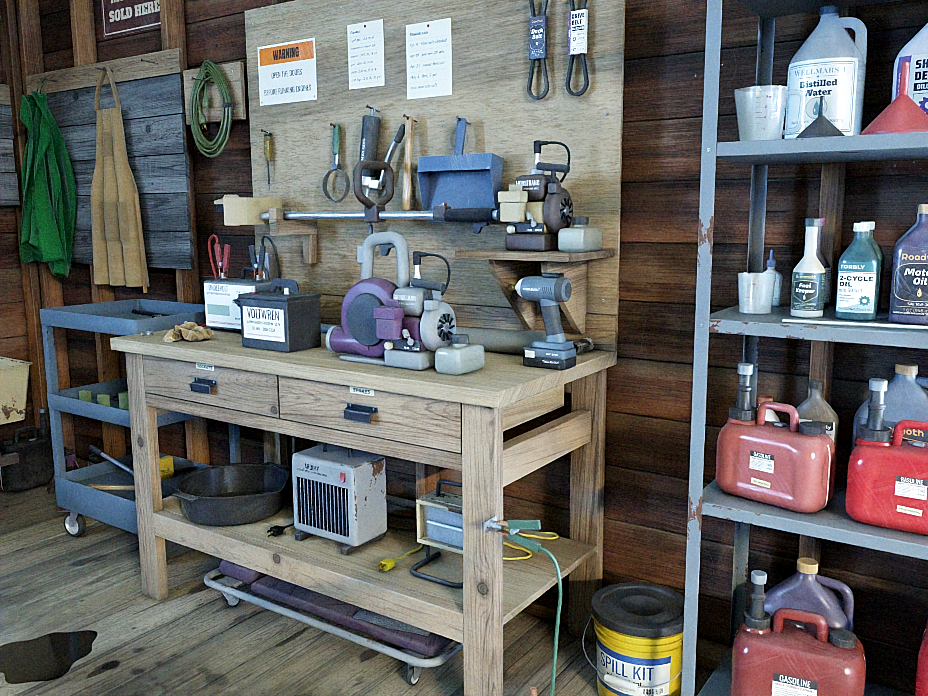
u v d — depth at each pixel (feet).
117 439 12.552
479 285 8.188
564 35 7.322
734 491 5.902
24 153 11.690
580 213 7.463
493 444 6.029
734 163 6.963
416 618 6.692
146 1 11.005
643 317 7.603
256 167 9.763
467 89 7.966
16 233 12.861
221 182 10.647
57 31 12.255
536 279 6.658
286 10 9.162
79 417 13.335
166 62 10.400
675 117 7.196
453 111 8.091
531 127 7.629
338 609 7.726
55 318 9.859
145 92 10.715
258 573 8.460
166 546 10.204
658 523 7.797
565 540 7.825
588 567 7.789
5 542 10.362
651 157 7.364
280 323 7.493
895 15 6.155
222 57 10.325
